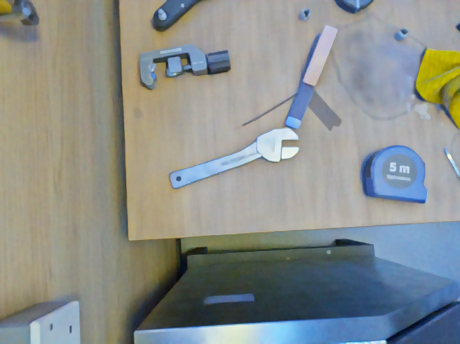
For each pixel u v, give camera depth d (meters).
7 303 0.361
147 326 0.542
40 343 0.329
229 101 0.614
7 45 0.387
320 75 0.617
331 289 0.715
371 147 0.606
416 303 0.595
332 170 0.603
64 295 0.479
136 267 0.823
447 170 0.602
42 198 0.440
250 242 1.485
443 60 0.603
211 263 1.183
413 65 0.617
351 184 0.601
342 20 0.624
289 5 0.627
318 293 0.687
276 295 0.690
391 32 0.622
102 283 0.615
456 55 0.595
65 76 0.523
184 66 0.603
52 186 0.466
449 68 0.603
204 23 0.625
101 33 0.688
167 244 1.202
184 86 0.616
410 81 0.615
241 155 0.596
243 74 0.617
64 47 0.525
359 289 0.701
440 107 0.611
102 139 0.656
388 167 0.566
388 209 0.598
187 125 0.611
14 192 0.384
